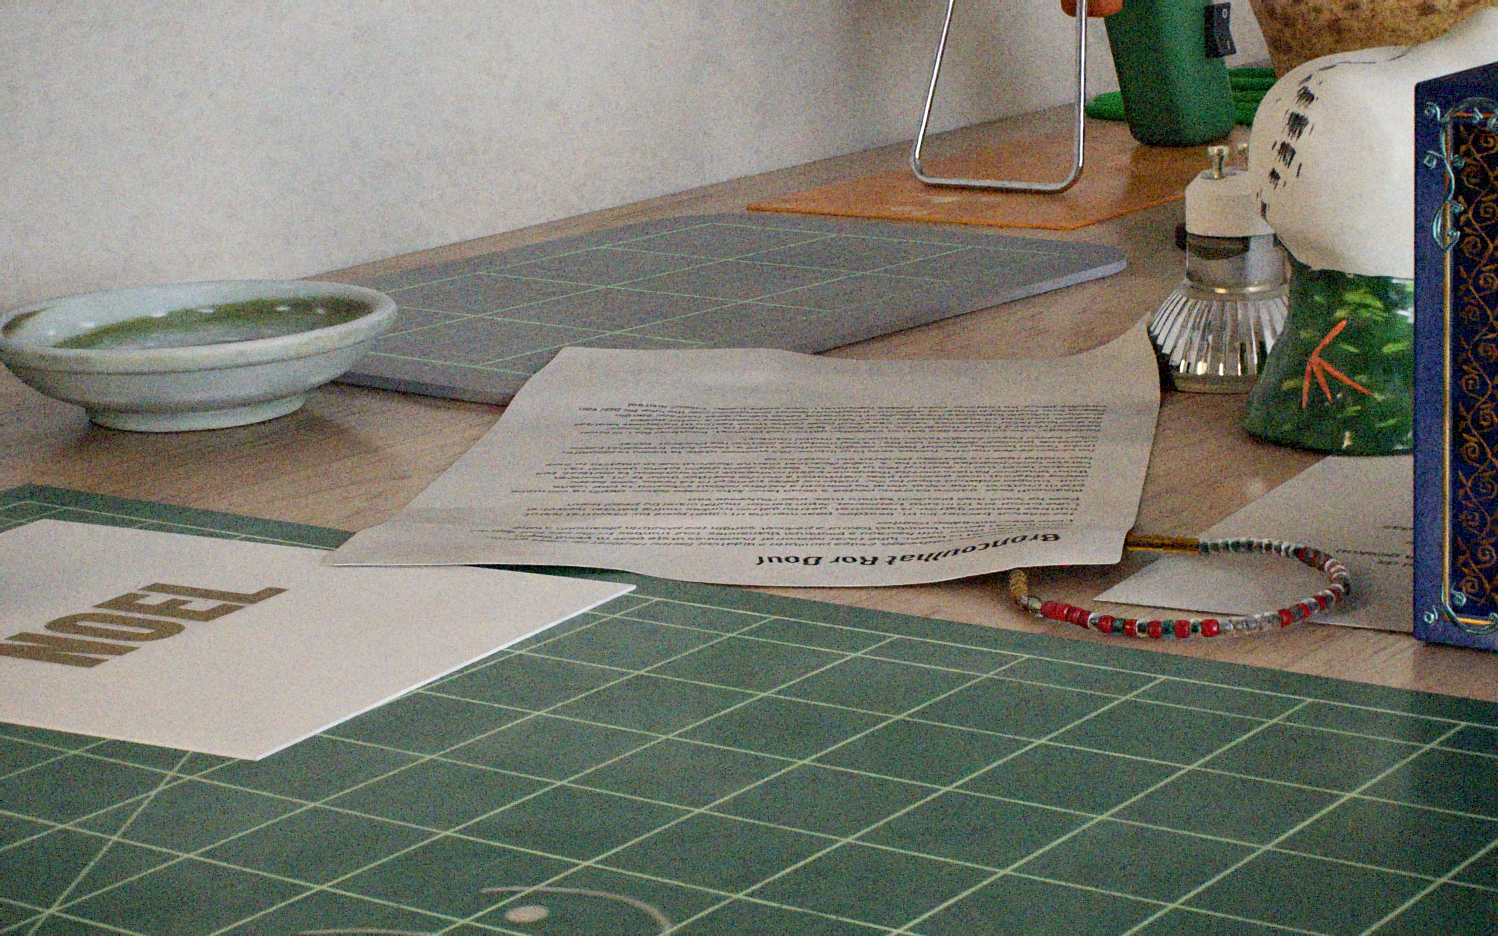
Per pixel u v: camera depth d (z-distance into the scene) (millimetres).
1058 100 1306
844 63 1186
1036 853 446
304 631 571
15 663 559
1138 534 626
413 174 1008
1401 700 506
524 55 1044
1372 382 680
